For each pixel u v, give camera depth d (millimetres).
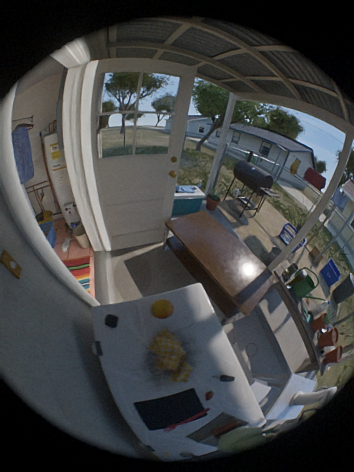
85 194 1048
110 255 1600
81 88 374
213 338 436
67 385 143
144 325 445
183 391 274
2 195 124
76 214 1538
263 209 3163
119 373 294
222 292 1307
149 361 350
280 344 1000
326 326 585
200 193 2236
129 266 1545
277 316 1272
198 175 3843
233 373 327
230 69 613
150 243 1833
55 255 392
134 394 243
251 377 312
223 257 1265
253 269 1209
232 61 458
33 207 1471
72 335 356
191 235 1406
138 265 1575
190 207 2341
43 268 311
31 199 1365
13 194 158
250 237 2245
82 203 1095
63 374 167
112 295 1268
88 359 375
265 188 1997
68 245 1559
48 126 815
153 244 1829
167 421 163
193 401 241
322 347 518
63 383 136
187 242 1331
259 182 1999
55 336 248
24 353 83
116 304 480
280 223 2860
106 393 300
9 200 145
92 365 373
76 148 724
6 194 130
